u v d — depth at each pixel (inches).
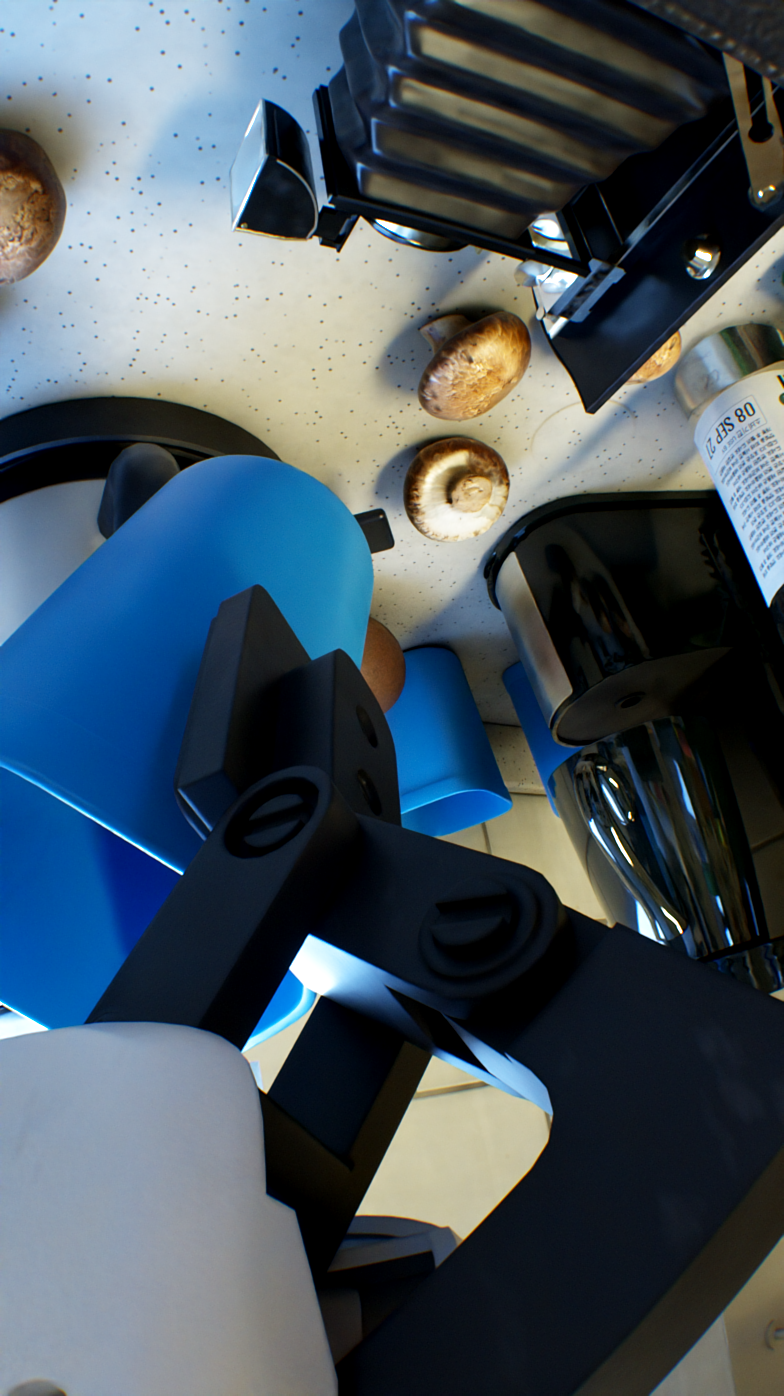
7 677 4.27
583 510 17.52
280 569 5.87
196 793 3.31
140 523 5.85
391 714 21.37
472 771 20.00
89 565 5.42
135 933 6.21
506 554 18.50
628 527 17.46
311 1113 3.10
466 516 15.61
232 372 13.25
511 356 12.36
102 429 12.72
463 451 15.08
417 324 13.05
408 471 15.29
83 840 6.37
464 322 12.73
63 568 12.25
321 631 5.80
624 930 2.41
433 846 2.91
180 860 4.00
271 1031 4.85
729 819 15.47
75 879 6.18
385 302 12.56
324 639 5.79
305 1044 3.37
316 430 14.76
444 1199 18.93
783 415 12.74
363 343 13.22
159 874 6.54
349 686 4.23
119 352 12.40
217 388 13.48
